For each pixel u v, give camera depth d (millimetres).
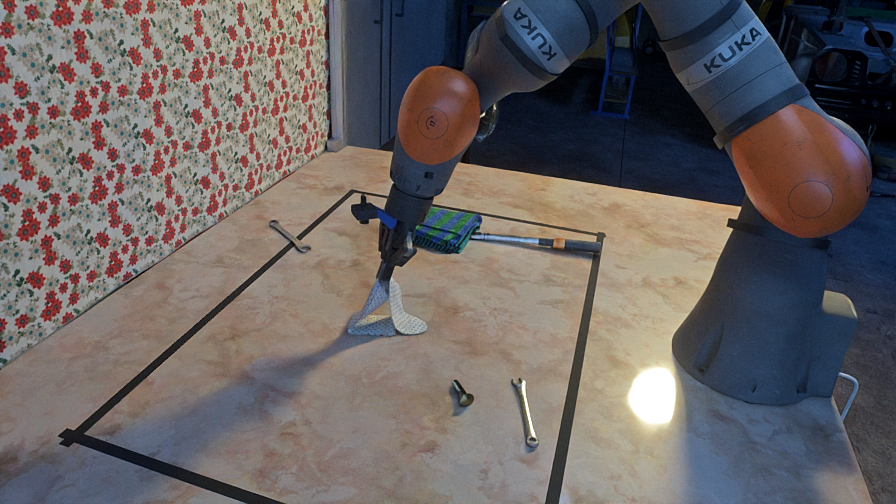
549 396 983
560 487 821
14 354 986
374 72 4105
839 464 879
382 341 1089
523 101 5924
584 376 1032
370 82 4069
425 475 829
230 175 1491
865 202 835
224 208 1489
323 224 1490
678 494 820
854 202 816
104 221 1132
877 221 3782
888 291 2998
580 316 1193
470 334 1122
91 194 1090
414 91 945
